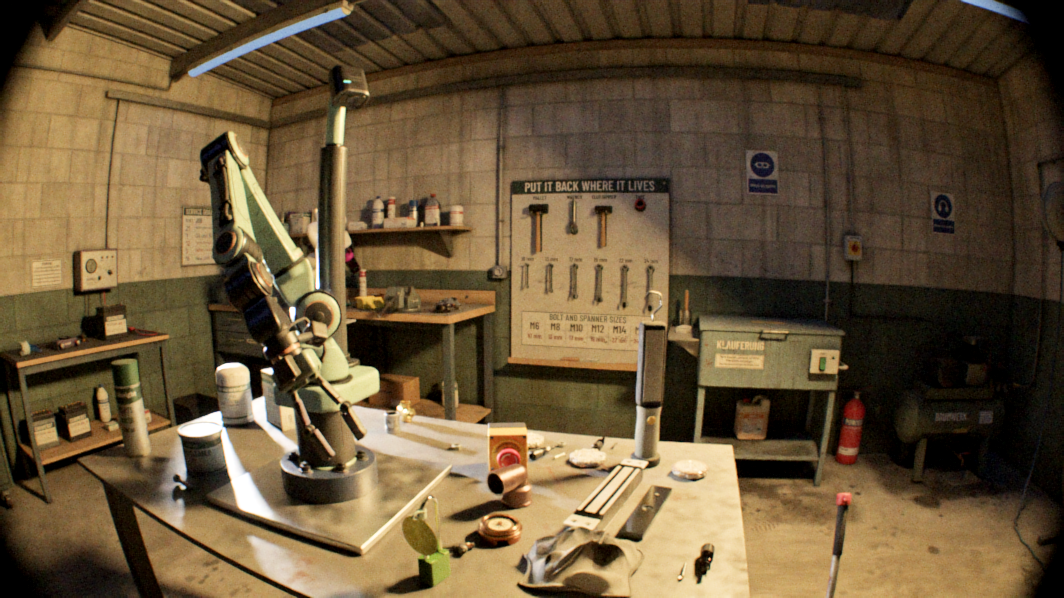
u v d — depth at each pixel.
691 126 3.025
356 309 3.181
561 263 3.352
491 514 0.724
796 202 2.876
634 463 0.896
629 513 0.768
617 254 3.238
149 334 2.566
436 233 3.623
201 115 3.256
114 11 1.921
